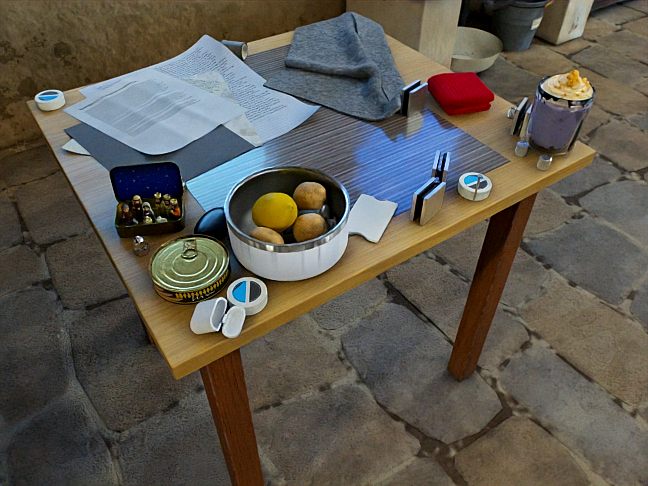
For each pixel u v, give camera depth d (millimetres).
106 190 843
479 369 1456
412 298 1627
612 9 3295
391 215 797
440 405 1373
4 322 1554
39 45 2002
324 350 1494
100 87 1078
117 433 1318
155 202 805
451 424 1337
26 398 1382
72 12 2000
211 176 869
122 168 772
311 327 1551
